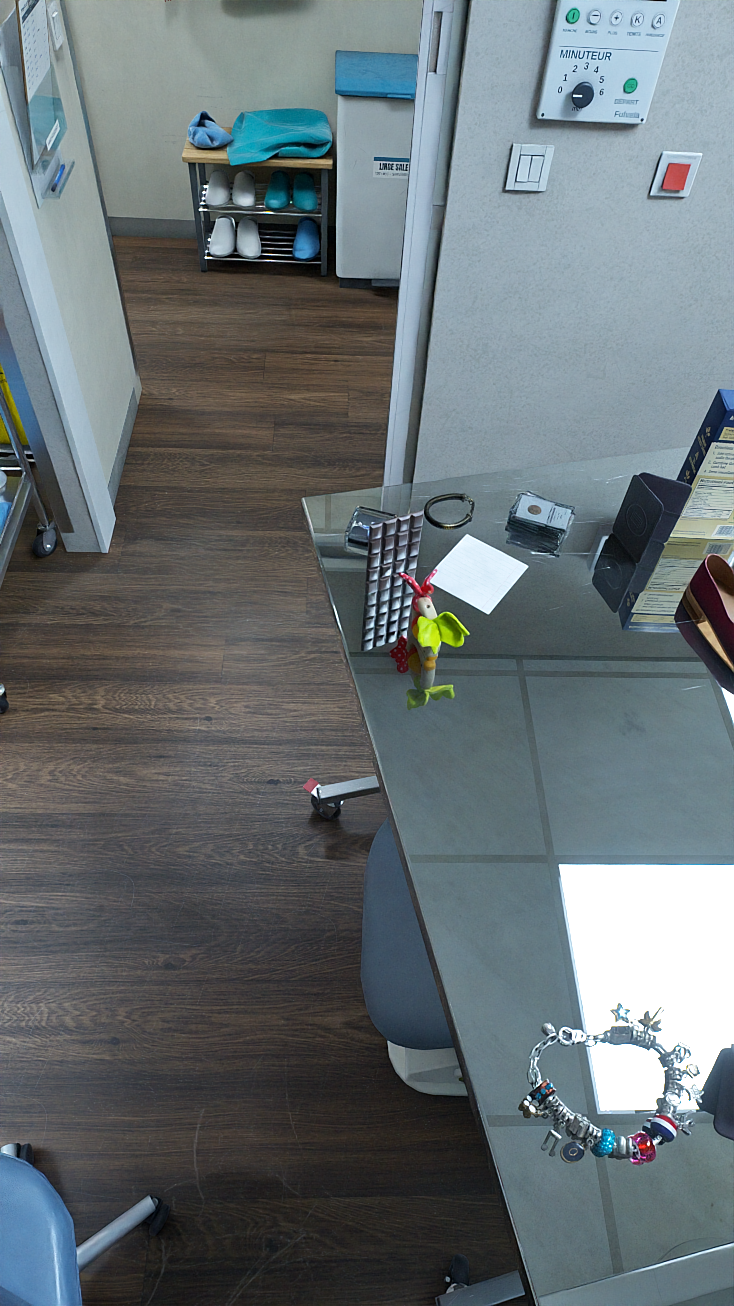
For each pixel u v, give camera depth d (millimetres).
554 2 1375
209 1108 1551
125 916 1762
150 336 3085
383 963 1494
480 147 1551
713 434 999
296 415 2840
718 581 1063
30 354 1882
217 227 3337
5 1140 1503
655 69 1436
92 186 2258
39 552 2341
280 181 3198
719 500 1075
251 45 2991
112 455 2507
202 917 1769
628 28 1387
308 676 2170
